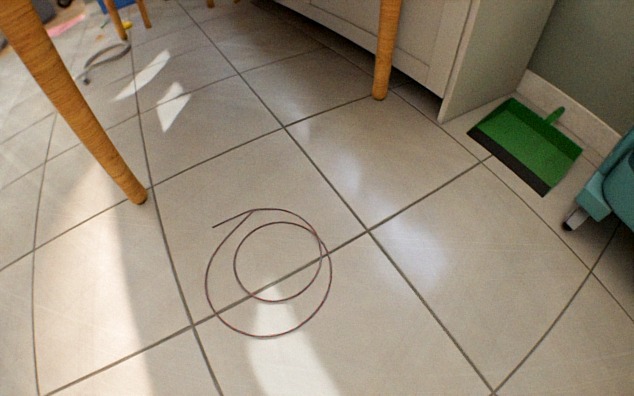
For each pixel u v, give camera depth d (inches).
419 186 21.91
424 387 13.69
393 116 27.08
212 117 27.72
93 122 14.84
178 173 23.36
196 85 31.83
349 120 26.72
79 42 50.12
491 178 22.35
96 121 15.16
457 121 26.77
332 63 33.63
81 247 18.98
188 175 23.09
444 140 25.05
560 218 19.81
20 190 22.95
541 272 17.21
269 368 14.58
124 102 30.96
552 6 21.35
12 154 26.89
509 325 15.32
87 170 24.08
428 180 22.26
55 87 11.71
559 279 16.77
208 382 13.99
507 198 21.09
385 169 22.99
